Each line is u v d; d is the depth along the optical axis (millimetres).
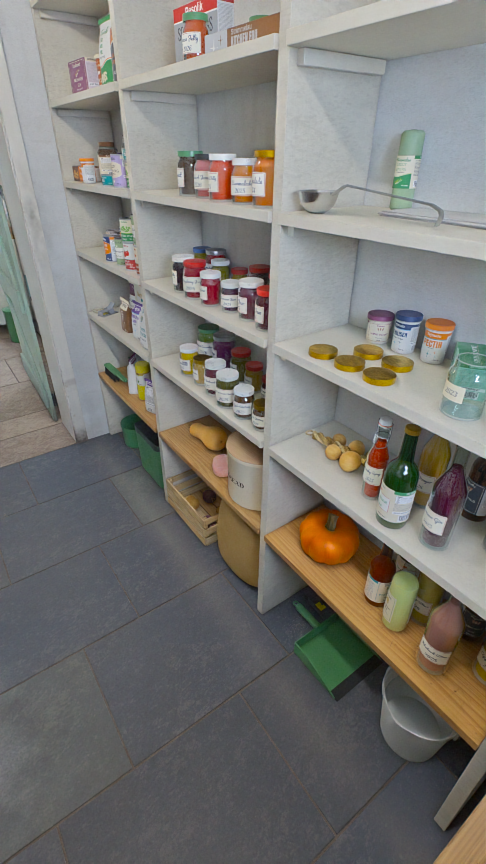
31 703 1440
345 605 1247
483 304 934
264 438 1302
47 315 2307
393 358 997
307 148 928
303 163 938
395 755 1315
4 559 1951
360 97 948
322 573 1342
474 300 947
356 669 1530
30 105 1893
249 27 958
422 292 1038
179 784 1255
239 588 1820
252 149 1358
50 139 1987
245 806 1212
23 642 1619
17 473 2475
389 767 1289
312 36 756
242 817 1192
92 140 2049
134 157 1464
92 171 1857
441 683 1063
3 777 1269
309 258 1063
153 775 1273
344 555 1320
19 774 1275
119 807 1211
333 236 1076
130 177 1496
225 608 1740
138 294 2116
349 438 1324
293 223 926
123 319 2086
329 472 1183
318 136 930
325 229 861
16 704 1437
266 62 951
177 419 2057
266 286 1169
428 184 951
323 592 1284
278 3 1120
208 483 1726
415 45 802
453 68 841
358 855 1127
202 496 2247
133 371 2266
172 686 1485
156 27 1341
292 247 1019
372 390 893
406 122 948
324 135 938
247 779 1265
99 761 1302
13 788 1247
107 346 2536
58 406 2871
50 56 1832
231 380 1424
